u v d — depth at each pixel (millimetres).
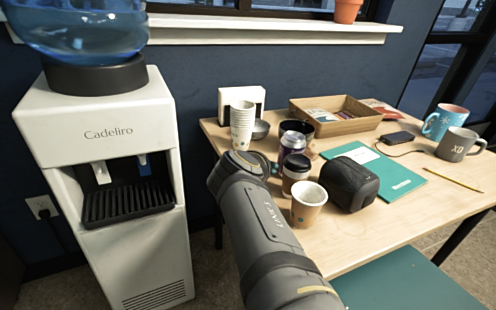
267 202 266
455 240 984
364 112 1008
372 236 534
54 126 501
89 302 1068
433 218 593
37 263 1098
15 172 865
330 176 578
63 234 1076
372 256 496
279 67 1067
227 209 265
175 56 871
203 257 1281
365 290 730
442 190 686
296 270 180
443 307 708
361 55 1219
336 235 529
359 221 567
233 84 1022
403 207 617
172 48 853
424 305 710
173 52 862
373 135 935
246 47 959
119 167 731
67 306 1051
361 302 699
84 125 523
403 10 1175
